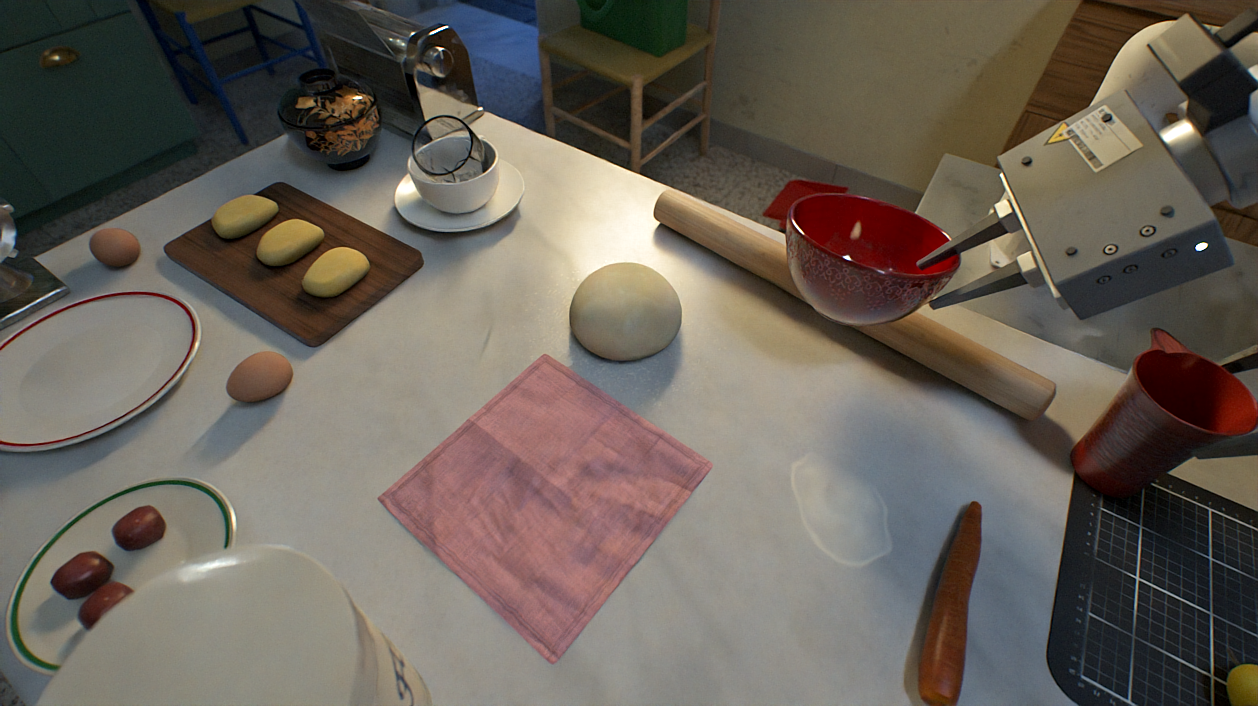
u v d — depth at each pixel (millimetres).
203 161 2210
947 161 938
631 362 621
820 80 1973
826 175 2158
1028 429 578
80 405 564
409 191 779
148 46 1934
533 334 643
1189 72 337
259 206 718
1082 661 443
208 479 526
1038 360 634
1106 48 1218
